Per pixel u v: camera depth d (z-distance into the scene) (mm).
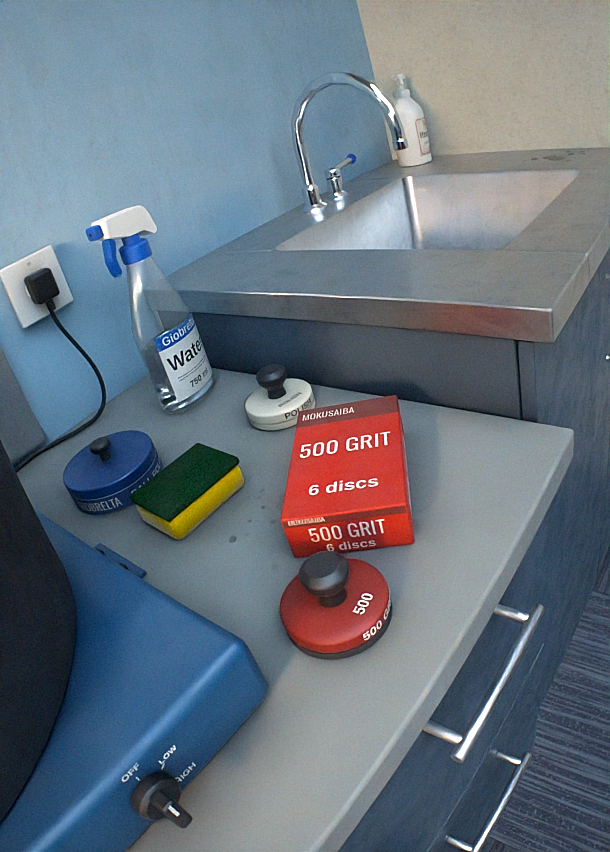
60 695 307
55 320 728
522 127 1099
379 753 311
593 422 787
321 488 473
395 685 350
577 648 1095
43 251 714
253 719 352
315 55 1076
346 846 348
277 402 656
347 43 1146
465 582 407
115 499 585
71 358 794
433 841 522
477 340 548
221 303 754
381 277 637
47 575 342
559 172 907
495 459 515
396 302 579
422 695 339
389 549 457
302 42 1042
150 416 759
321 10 1067
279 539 500
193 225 924
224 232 977
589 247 575
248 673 334
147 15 776
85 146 751
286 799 298
